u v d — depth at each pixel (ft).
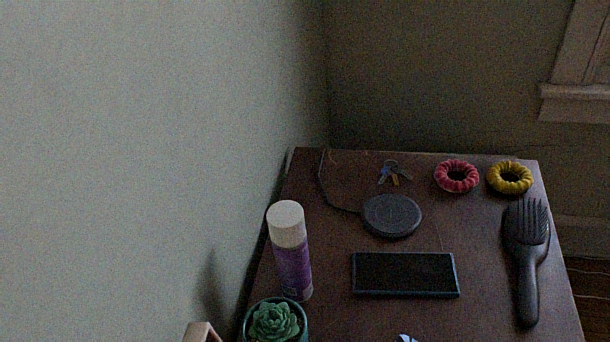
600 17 3.707
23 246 0.939
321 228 2.557
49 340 1.029
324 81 4.542
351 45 4.330
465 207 2.589
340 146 5.188
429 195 2.677
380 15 4.086
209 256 1.918
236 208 2.212
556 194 5.102
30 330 0.972
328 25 4.236
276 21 2.691
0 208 0.877
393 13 4.053
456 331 2.062
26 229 0.943
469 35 4.065
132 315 1.361
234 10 2.015
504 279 2.236
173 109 1.527
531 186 2.638
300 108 3.510
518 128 4.617
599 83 4.136
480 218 2.524
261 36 2.424
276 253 2.002
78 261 1.108
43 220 0.988
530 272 2.186
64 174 1.042
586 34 3.817
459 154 4.605
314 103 4.081
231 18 1.987
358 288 2.223
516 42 4.033
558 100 4.270
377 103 4.714
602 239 5.383
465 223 2.506
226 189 2.062
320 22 4.112
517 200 2.537
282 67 2.896
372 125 4.912
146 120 1.367
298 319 1.985
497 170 2.688
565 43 3.897
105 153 1.184
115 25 1.190
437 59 4.272
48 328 1.024
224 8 1.902
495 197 2.627
